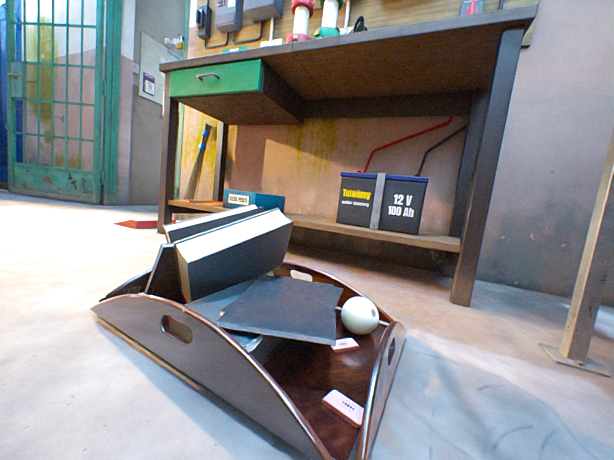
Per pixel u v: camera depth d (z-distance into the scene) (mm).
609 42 924
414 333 560
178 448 256
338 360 413
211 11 1630
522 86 1031
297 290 501
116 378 336
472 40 760
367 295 765
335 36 862
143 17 2439
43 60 2553
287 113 1247
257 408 281
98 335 422
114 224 1422
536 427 338
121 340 416
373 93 1190
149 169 2717
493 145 716
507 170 1067
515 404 376
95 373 340
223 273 501
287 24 1426
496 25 691
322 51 905
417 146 1202
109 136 2221
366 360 422
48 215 1458
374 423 282
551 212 1016
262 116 1342
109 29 2104
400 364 441
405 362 448
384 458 271
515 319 714
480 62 861
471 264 754
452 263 1099
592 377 471
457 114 1088
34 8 2569
